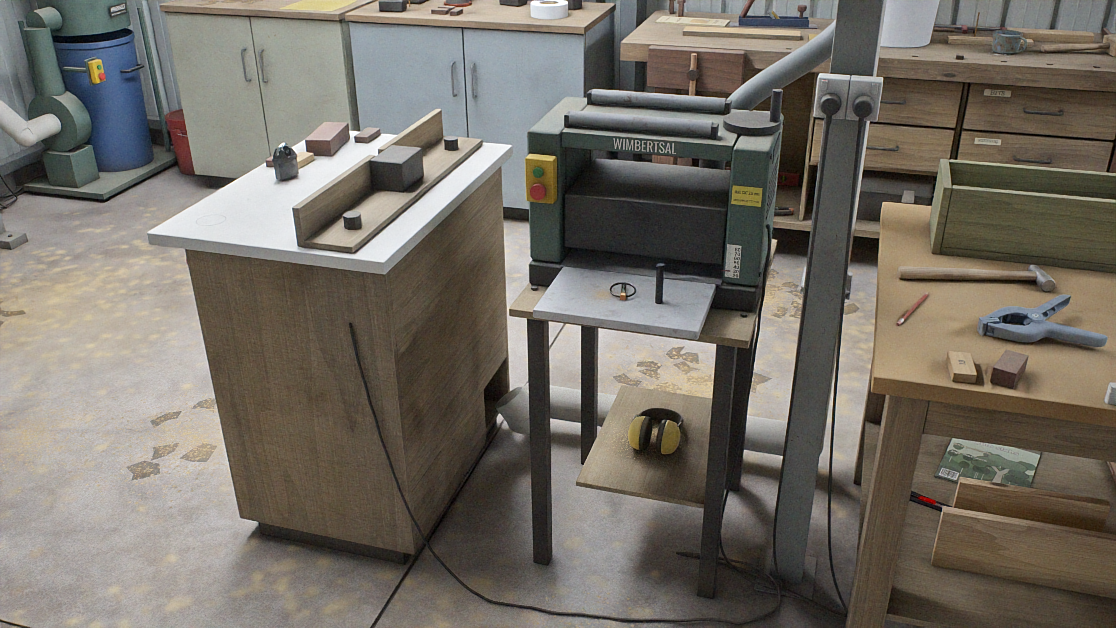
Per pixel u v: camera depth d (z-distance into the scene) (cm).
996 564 213.7
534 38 407.4
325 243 208.8
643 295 207.2
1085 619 204.0
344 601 241.3
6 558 255.9
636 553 255.6
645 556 254.6
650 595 242.2
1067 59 351.4
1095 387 173.8
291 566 252.5
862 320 366.6
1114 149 353.6
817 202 192.9
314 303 219.5
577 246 220.2
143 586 246.5
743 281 210.7
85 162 486.6
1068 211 211.5
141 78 543.3
